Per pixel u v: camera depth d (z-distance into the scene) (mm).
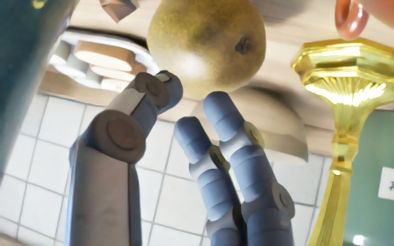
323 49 226
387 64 206
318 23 203
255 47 171
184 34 158
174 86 136
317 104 409
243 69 169
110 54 335
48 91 620
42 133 628
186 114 583
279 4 194
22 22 72
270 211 116
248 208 126
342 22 120
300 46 249
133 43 319
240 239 125
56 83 621
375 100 232
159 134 604
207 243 560
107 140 88
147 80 123
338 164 240
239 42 164
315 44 231
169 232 570
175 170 588
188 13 157
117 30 311
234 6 154
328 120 484
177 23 159
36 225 596
